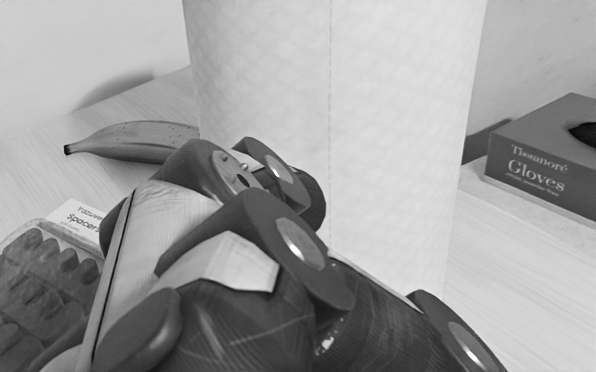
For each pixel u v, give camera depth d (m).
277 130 0.272
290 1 0.236
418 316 0.097
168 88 0.648
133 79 0.679
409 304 0.099
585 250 0.684
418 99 0.256
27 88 0.640
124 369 0.061
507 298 0.354
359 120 0.258
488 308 0.352
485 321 0.346
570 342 0.327
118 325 0.069
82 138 0.607
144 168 0.539
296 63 0.249
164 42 0.670
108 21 0.636
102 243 0.129
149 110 0.620
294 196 0.153
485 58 0.851
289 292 0.073
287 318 0.068
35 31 0.614
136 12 0.642
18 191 0.557
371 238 0.295
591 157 0.688
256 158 0.154
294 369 0.063
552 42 0.879
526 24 0.845
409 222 0.293
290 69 0.252
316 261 0.084
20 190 0.558
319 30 0.238
